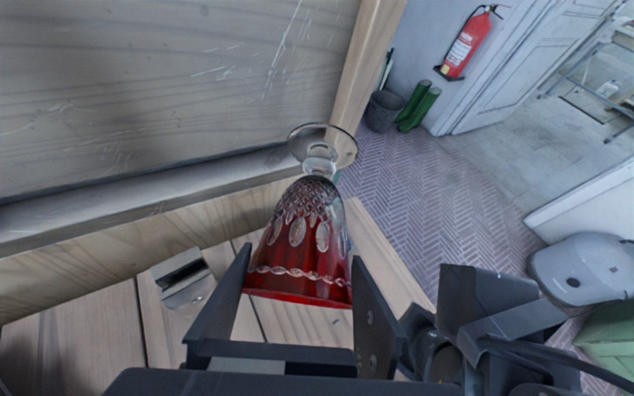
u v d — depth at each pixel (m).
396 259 0.455
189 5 0.203
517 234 1.665
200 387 0.059
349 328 0.367
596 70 3.899
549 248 1.394
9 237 0.260
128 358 0.295
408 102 2.114
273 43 0.262
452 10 1.760
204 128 0.302
